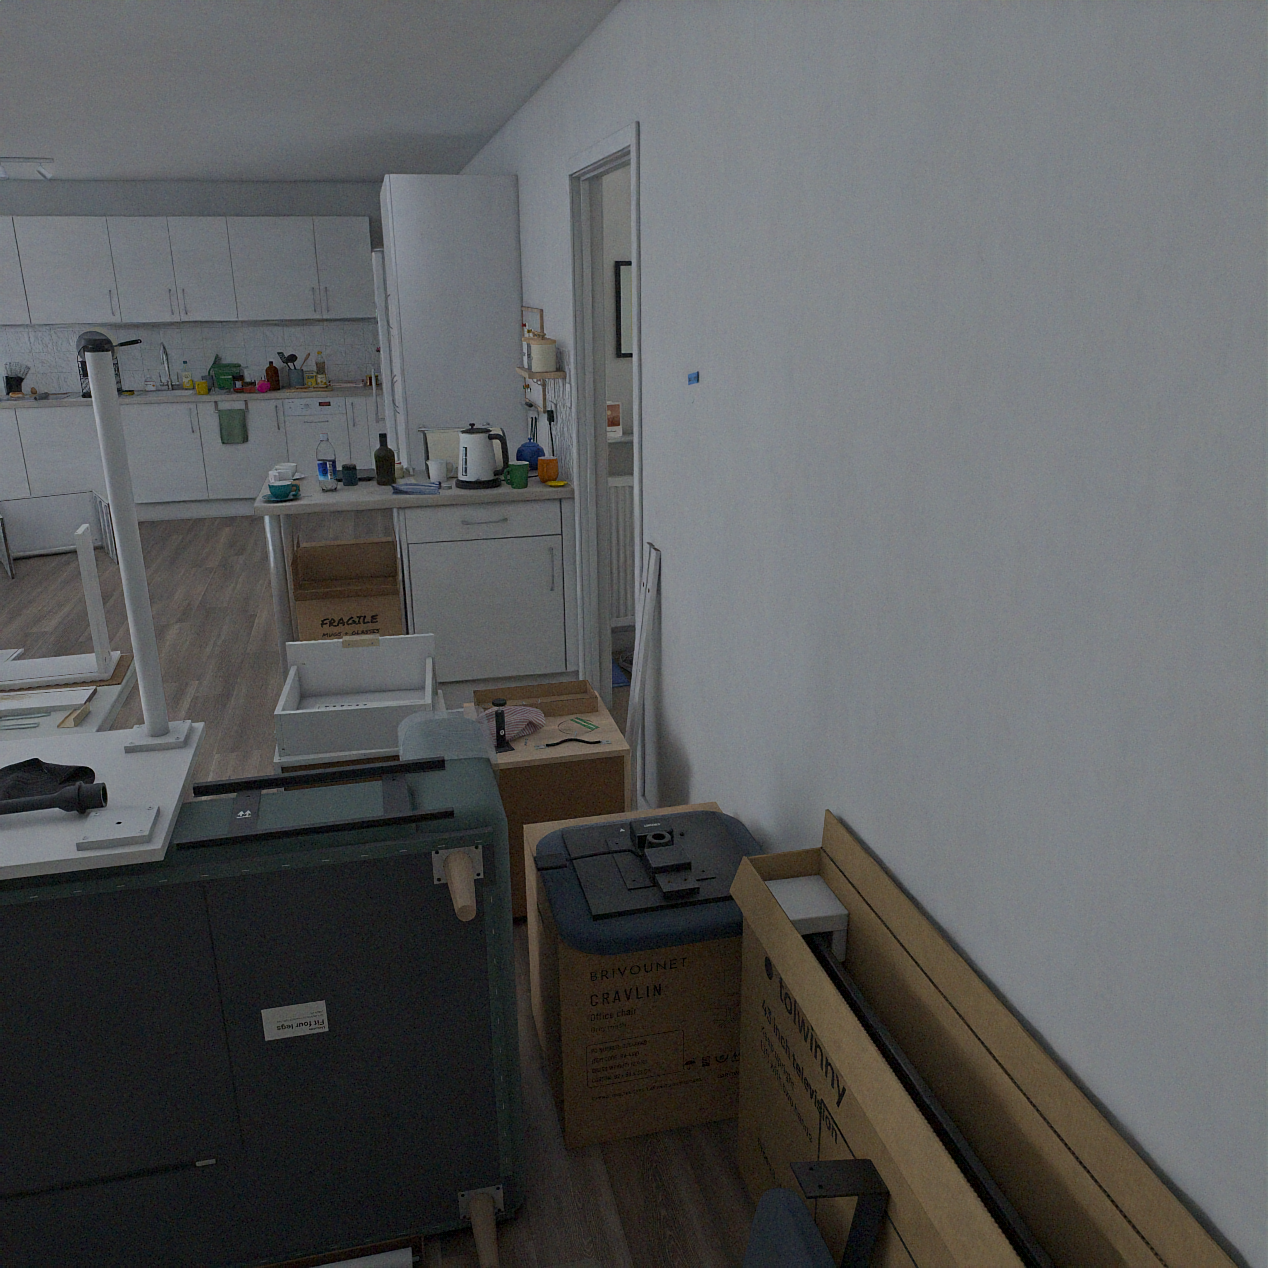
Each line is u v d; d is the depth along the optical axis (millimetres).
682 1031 2181
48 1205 1775
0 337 7957
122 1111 1755
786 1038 1806
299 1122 1839
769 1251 1630
